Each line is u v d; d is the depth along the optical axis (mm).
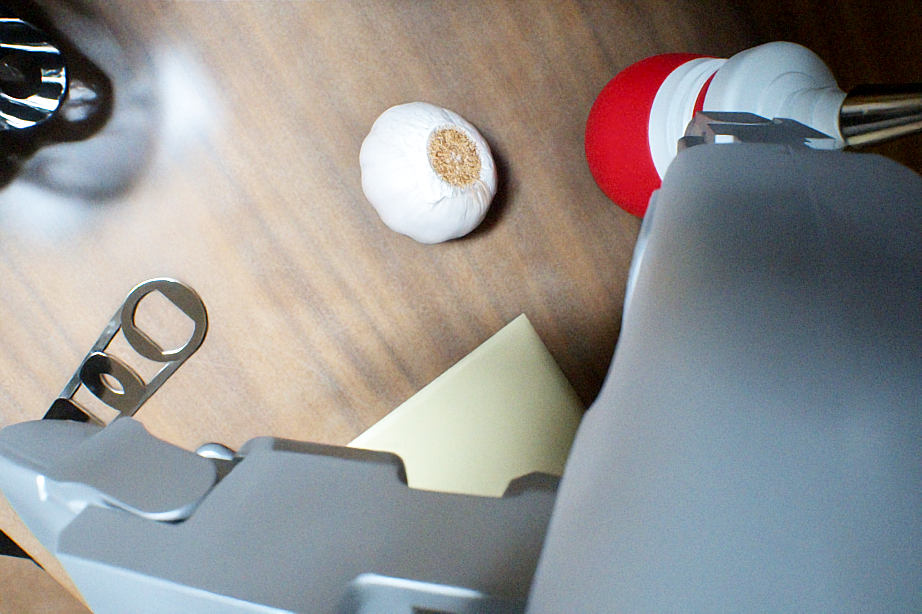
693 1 252
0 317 203
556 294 264
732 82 154
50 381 213
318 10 212
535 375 270
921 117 118
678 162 69
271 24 208
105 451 65
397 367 252
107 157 203
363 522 54
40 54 170
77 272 208
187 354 224
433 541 51
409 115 198
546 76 242
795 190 51
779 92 154
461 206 200
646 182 203
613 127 206
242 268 226
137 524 54
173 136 208
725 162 61
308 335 239
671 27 252
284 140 220
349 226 234
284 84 215
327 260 234
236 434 239
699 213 52
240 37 206
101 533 53
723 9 257
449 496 56
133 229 211
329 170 227
